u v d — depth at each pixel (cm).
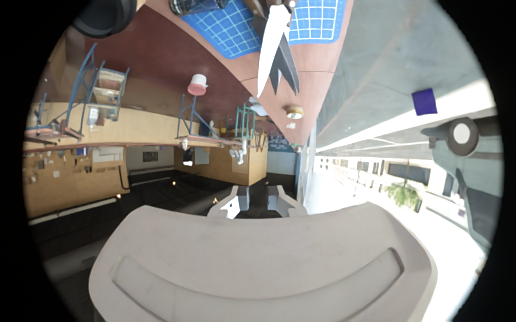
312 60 18.2
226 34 11.3
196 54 72.8
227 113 307.2
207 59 86.6
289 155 762.6
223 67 108.4
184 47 55.7
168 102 175.3
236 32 11.2
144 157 562.5
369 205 5.2
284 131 113.7
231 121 397.1
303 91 35.0
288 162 771.3
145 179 582.5
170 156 816.0
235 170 577.9
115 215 171.8
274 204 8.9
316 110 50.4
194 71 103.8
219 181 636.3
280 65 16.9
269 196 8.5
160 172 725.2
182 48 56.0
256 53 18.3
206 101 212.5
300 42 13.1
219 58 18.9
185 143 173.9
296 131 107.6
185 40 46.8
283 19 6.5
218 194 430.4
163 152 737.7
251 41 14.1
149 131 207.3
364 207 5.1
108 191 146.3
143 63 46.0
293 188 779.4
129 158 434.9
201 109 256.5
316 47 13.6
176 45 48.2
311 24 7.8
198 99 196.1
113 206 206.2
